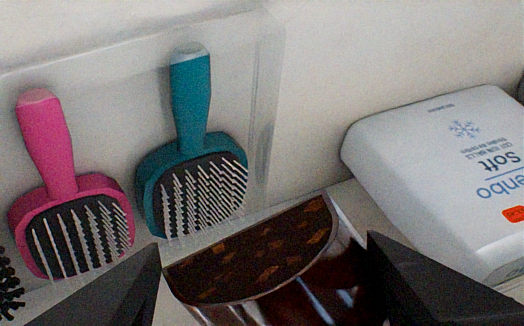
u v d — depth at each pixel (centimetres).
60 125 44.1
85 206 51.6
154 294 21.0
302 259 19.3
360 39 53.6
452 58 61.2
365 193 69.9
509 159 60.2
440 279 18.1
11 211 51.2
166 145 53.1
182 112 48.3
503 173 59.2
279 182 65.7
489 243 54.8
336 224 20.1
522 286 40.3
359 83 58.2
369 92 60.0
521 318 14.9
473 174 58.7
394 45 56.0
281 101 55.6
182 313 61.4
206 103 48.4
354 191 70.0
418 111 63.2
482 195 57.5
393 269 19.1
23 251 53.5
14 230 51.2
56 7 39.4
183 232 60.9
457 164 59.3
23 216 50.2
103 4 40.7
